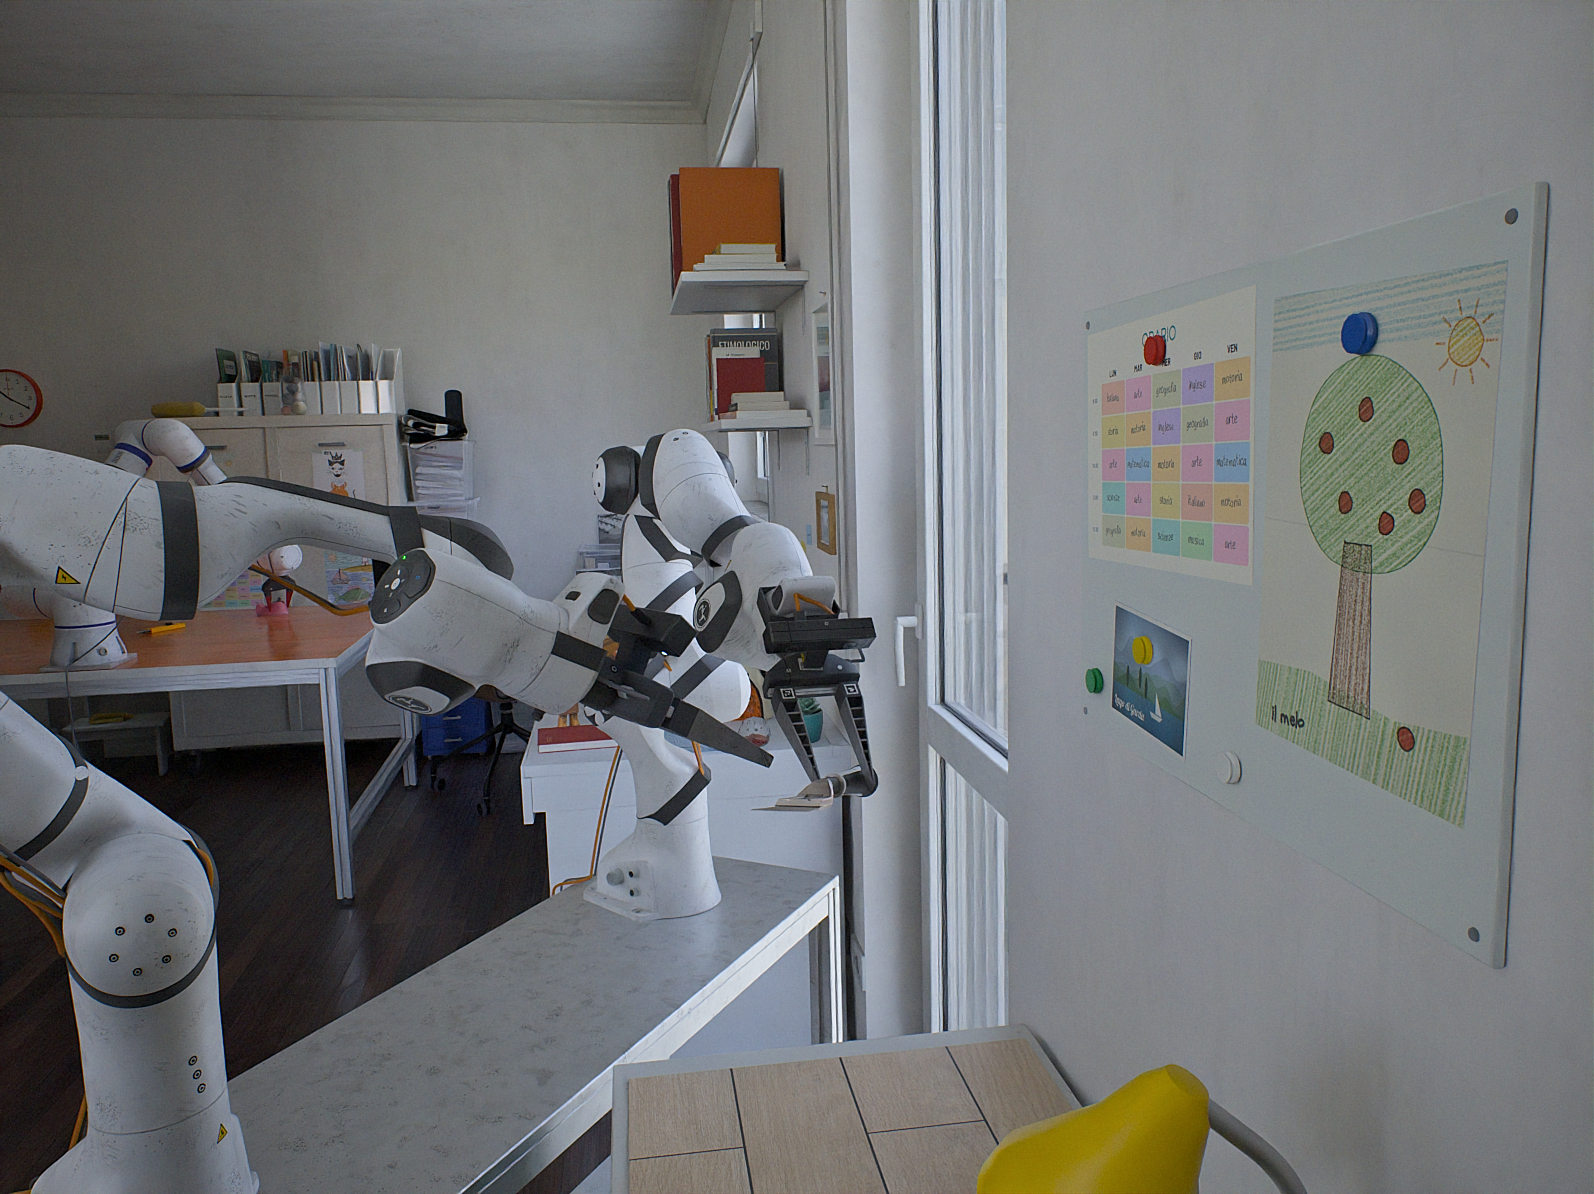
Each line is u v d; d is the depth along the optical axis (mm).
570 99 5366
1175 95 924
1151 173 971
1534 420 572
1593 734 548
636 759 1752
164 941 921
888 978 2424
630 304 5589
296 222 5330
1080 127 1113
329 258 5369
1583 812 556
